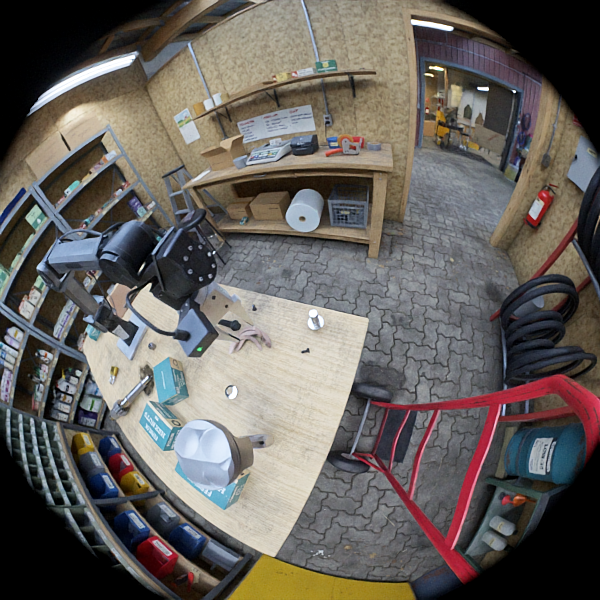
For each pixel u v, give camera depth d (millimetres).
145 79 760
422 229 1732
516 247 1159
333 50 595
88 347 530
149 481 809
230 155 1340
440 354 1072
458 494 499
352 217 1572
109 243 146
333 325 390
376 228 1351
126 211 1514
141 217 1462
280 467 254
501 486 314
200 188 1601
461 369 972
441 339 1124
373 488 714
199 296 255
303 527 619
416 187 2236
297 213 1513
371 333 1282
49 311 804
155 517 519
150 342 440
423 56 1253
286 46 611
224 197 2428
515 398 148
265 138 1506
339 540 519
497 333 996
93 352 503
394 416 941
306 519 654
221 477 131
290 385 340
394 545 404
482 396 238
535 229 821
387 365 1136
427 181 2315
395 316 1303
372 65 633
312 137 1078
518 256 1131
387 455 815
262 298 464
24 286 485
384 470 553
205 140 1622
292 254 1854
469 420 769
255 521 188
